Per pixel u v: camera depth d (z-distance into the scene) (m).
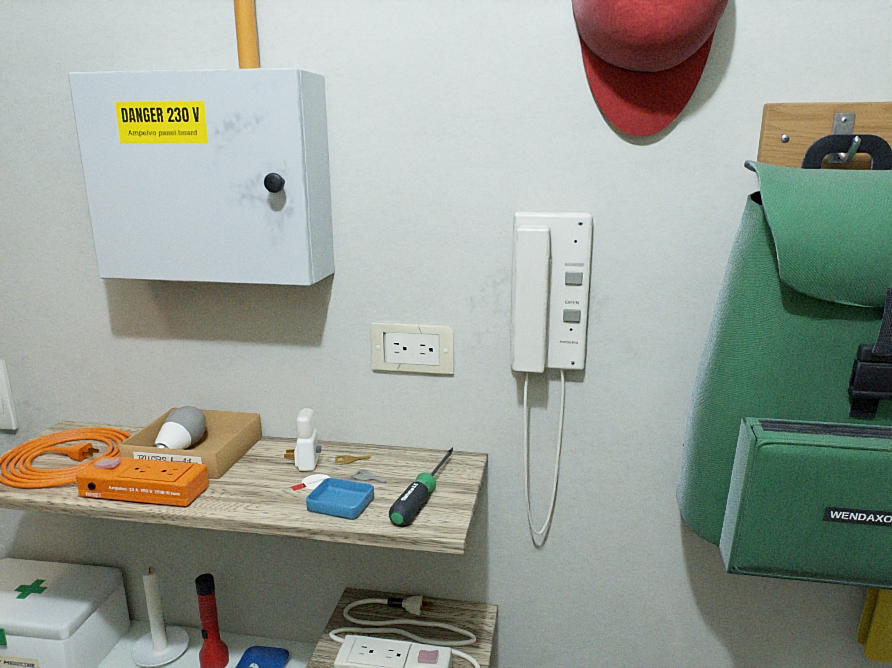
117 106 0.822
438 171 0.872
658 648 1.017
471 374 0.944
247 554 1.100
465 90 0.838
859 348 0.649
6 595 1.065
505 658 1.071
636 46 0.707
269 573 1.104
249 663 1.079
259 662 1.081
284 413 1.014
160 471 0.847
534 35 0.807
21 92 0.940
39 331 1.047
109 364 1.042
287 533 0.794
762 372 0.686
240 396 1.018
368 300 0.939
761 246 0.664
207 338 1.000
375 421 0.991
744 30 0.768
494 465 0.978
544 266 0.825
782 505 0.687
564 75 0.814
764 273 0.662
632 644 1.023
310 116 0.821
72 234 0.990
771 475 0.675
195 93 0.801
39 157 0.964
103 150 0.842
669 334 0.880
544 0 0.794
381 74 0.850
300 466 0.913
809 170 0.663
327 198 0.892
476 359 0.936
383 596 1.061
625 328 0.888
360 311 0.946
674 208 0.835
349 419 0.997
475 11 0.811
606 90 0.797
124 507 0.829
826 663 0.976
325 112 0.870
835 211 0.611
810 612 0.958
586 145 0.832
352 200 0.903
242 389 1.014
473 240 0.890
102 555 1.154
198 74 0.794
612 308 0.884
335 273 0.936
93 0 0.887
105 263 0.887
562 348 0.888
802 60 0.766
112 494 0.838
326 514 0.810
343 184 0.899
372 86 0.856
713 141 0.806
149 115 0.819
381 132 0.871
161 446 0.924
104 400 1.063
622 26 0.696
